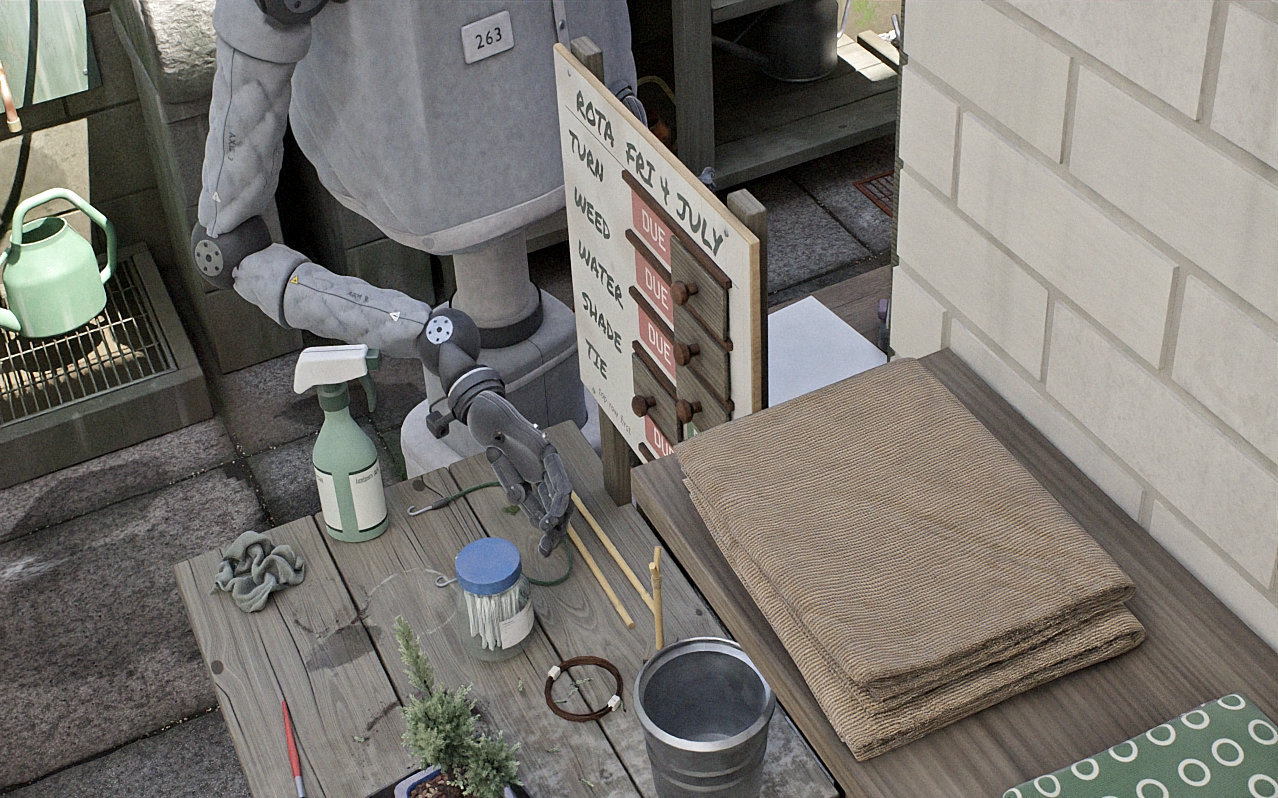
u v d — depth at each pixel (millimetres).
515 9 1900
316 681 1688
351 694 1671
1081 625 936
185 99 3123
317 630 1745
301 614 1765
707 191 1379
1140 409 1000
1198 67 870
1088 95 962
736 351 1401
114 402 3329
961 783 877
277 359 3598
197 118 3255
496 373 1800
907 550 970
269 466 3316
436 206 1933
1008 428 1101
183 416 3411
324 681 1687
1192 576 985
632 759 1584
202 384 3395
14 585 3089
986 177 1081
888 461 1031
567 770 1579
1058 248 1029
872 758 894
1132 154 941
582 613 1739
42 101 3554
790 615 944
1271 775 826
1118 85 939
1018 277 1085
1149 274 954
